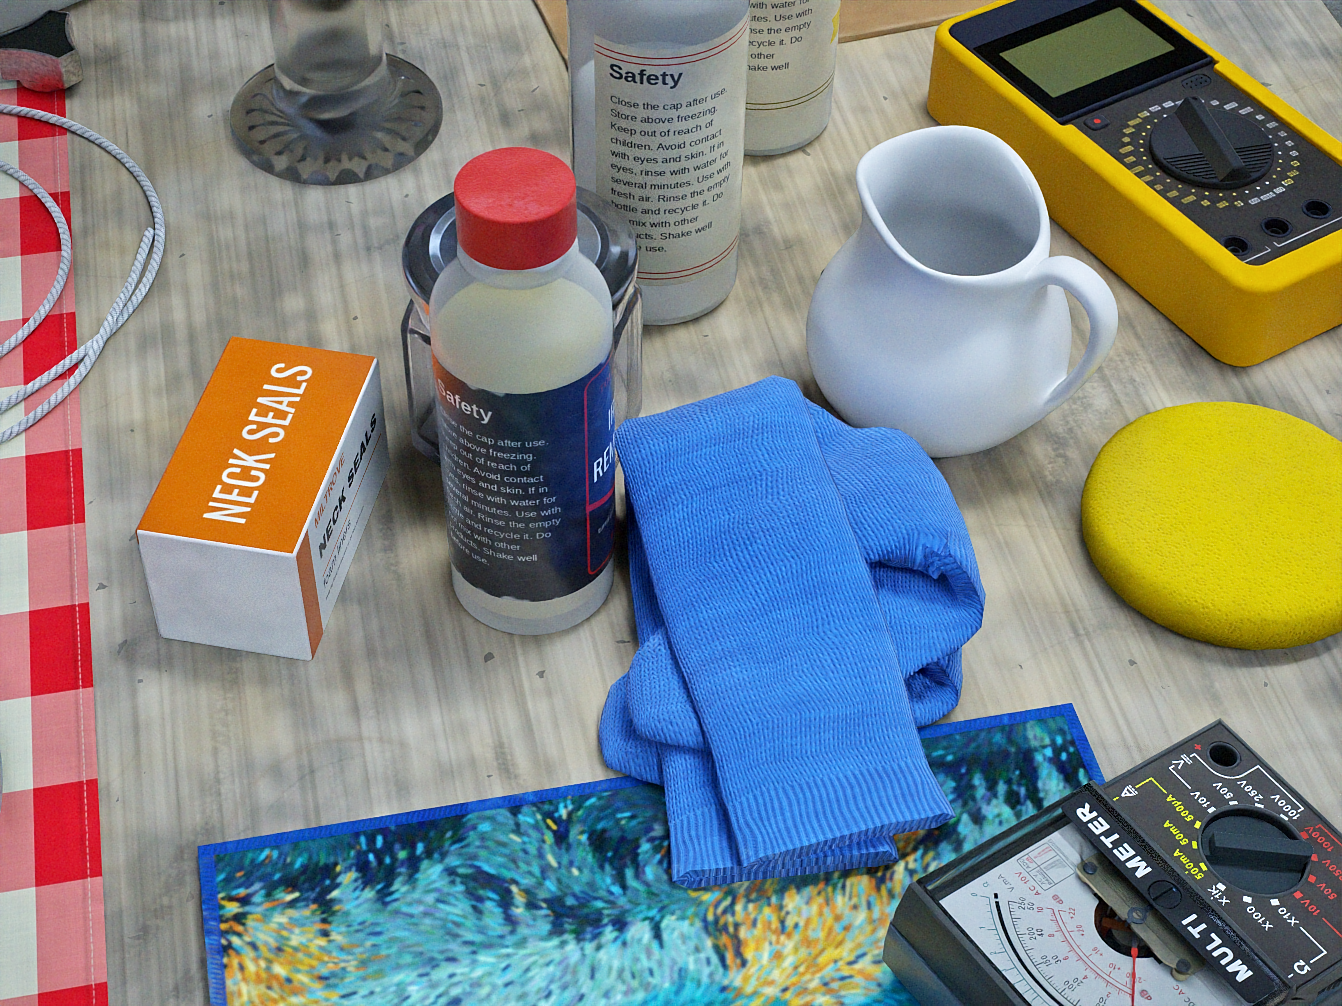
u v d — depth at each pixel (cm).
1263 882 62.0
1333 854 62.6
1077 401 79.7
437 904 64.4
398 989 62.5
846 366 74.3
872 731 66.2
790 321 82.5
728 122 76.7
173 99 91.5
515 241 61.2
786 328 82.2
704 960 63.3
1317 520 72.9
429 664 71.1
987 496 76.4
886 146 74.2
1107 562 72.7
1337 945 60.4
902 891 64.9
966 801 67.1
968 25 89.0
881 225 71.1
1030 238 74.7
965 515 75.8
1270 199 81.9
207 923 63.9
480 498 67.5
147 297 83.1
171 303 82.8
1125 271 83.7
